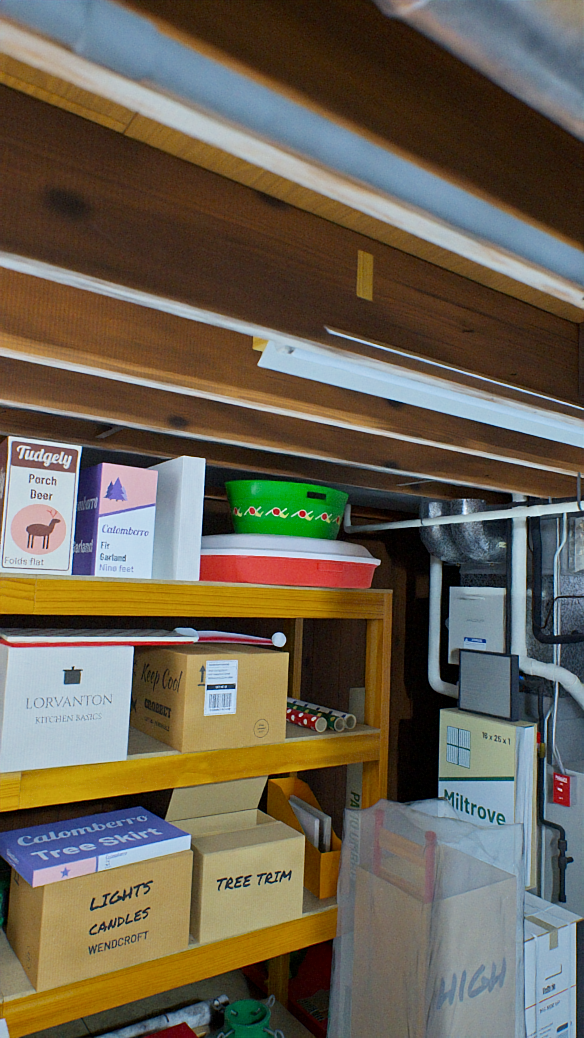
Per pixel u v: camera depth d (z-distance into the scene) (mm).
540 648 3012
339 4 716
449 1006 1966
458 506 2985
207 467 2466
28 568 1699
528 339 1523
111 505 1823
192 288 1058
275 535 2151
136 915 1802
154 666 2081
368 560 2260
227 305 1091
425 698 4189
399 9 555
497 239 747
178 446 2366
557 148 923
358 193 731
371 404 1793
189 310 1060
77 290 1370
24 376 1697
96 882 1747
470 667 3024
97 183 982
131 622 3172
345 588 2276
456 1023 1977
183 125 634
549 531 3028
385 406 1820
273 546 2082
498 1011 2078
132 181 1012
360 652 3925
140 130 1002
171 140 1022
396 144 752
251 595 2072
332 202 1167
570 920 2398
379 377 1448
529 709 3030
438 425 1929
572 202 936
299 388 1665
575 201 940
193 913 1948
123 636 1859
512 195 862
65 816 2956
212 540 2178
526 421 1818
